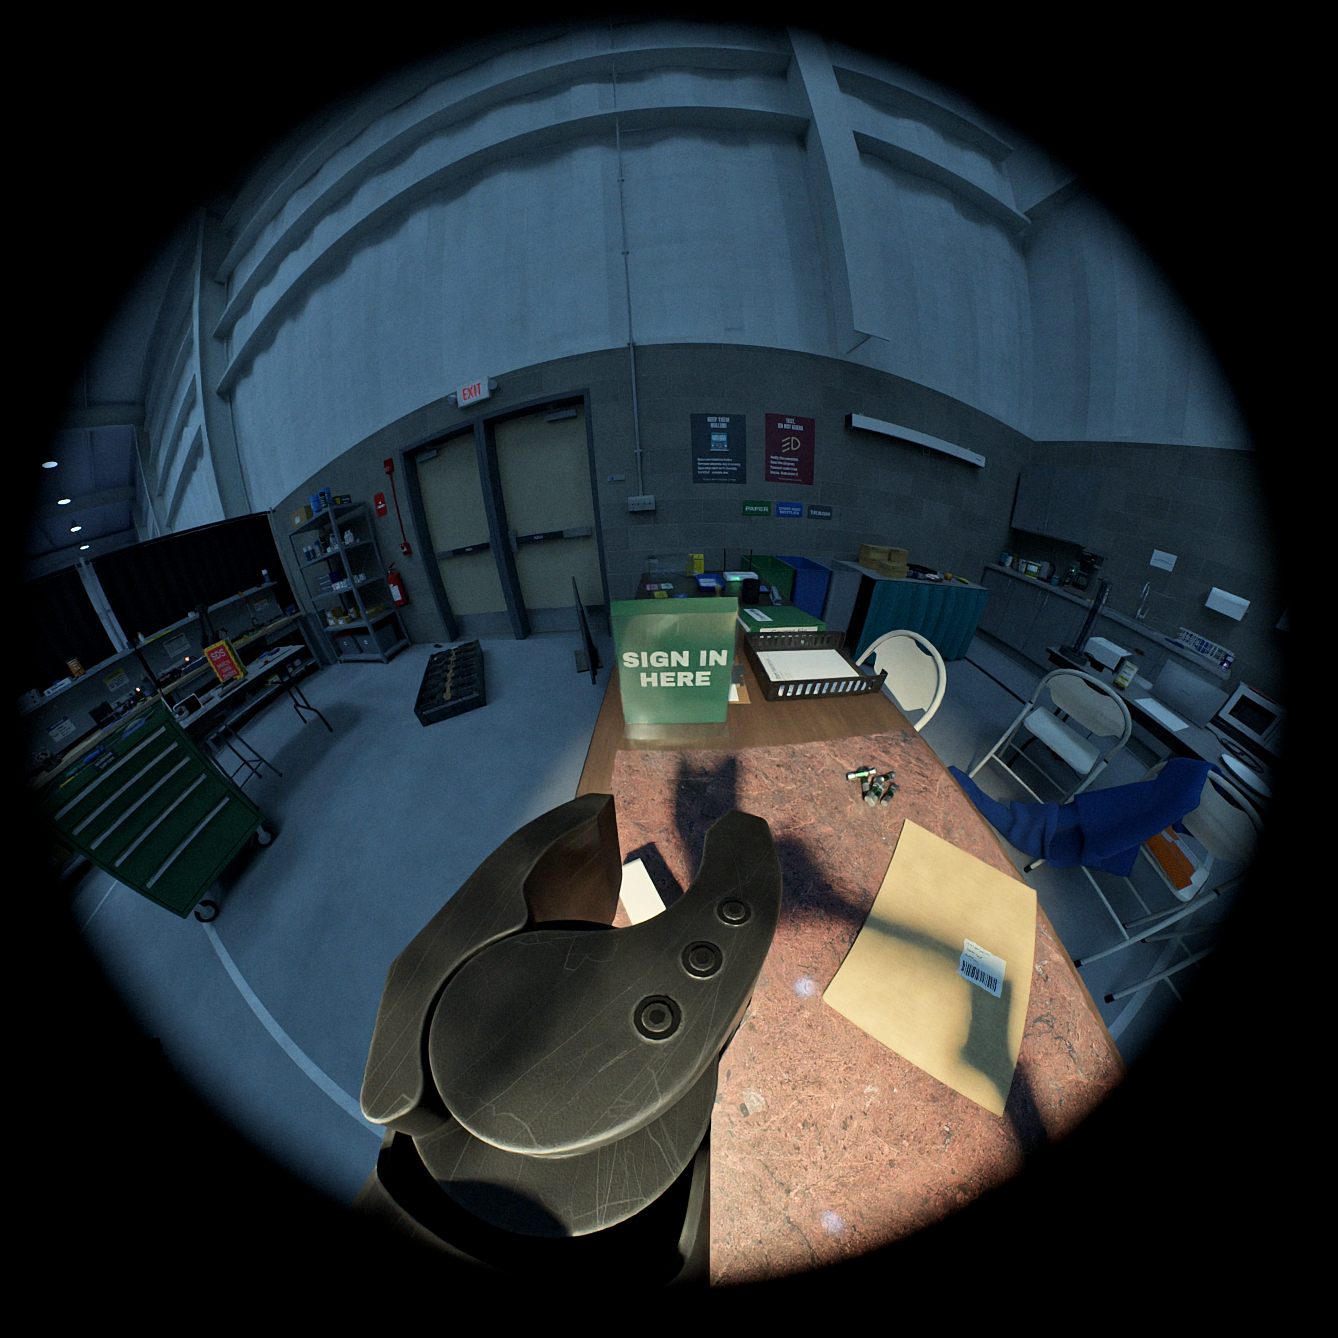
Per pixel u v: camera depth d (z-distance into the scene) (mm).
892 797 352
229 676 766
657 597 1313
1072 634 969
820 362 1349
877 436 1568
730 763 479
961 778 890
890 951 162
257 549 1624
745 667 760
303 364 1087
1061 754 449
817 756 464
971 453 1345
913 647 766
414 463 1945
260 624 1778
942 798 317
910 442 1471
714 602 451
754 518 2051
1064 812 344
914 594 1616
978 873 189
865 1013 114
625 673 528
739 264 1053
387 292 938
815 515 1979
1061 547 1134
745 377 1503
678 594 1337
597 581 2553
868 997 128
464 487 2119
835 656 765
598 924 55
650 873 316
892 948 164
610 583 2400
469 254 900
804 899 255
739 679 705
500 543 2247
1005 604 1703
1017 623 1569
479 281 1071
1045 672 1269
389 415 1673
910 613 1687
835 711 567
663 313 1359
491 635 2880
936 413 1329
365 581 2112
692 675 522
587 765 498
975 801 759
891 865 256
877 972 148
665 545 2214
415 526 2151
